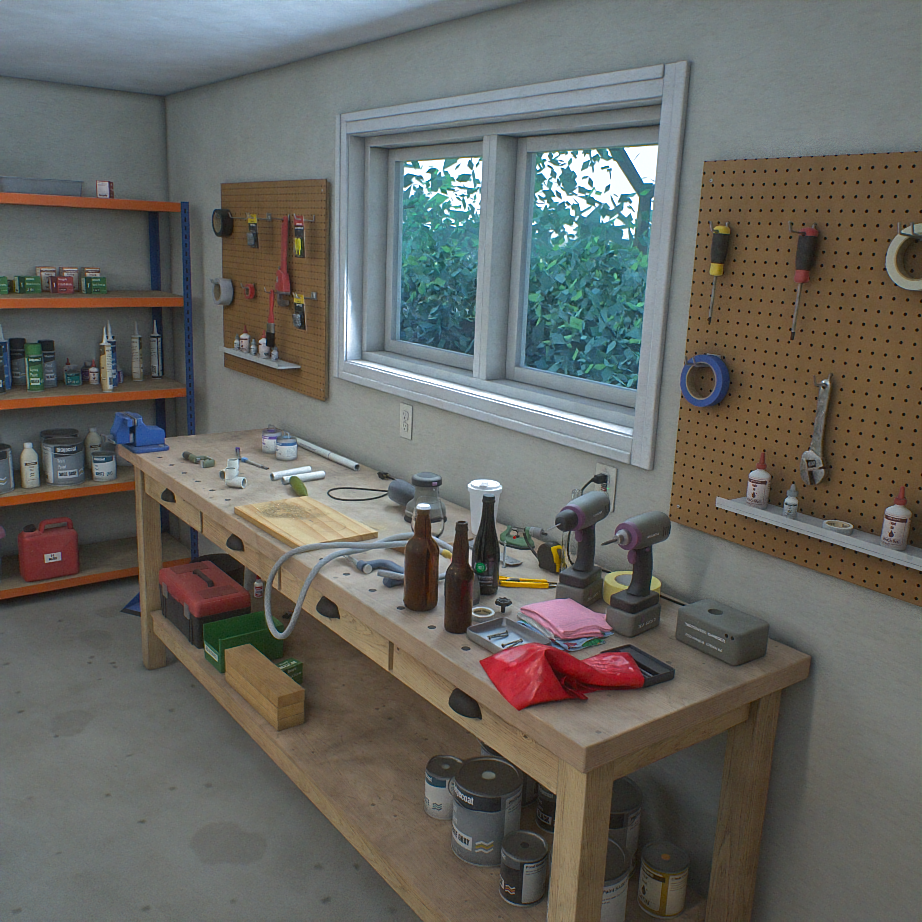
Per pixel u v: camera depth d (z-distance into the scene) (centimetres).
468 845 218.5
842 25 170.2
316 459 330.1
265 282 372.9
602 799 161.5
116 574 434.1
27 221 421.6
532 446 254.0
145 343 465.6
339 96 315.9
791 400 184.6
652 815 232.1
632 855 215.7
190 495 286.5
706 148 197.3
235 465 299.0
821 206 174.9
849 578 178.6
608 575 214.2
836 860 190.5
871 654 179.2
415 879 213.4
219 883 244.5
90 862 250.4
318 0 246.1
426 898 208.4
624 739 155.8
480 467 274.2
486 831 216.2
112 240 445.5
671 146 202.5
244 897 239.8
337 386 339.1
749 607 201.3
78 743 306.9
